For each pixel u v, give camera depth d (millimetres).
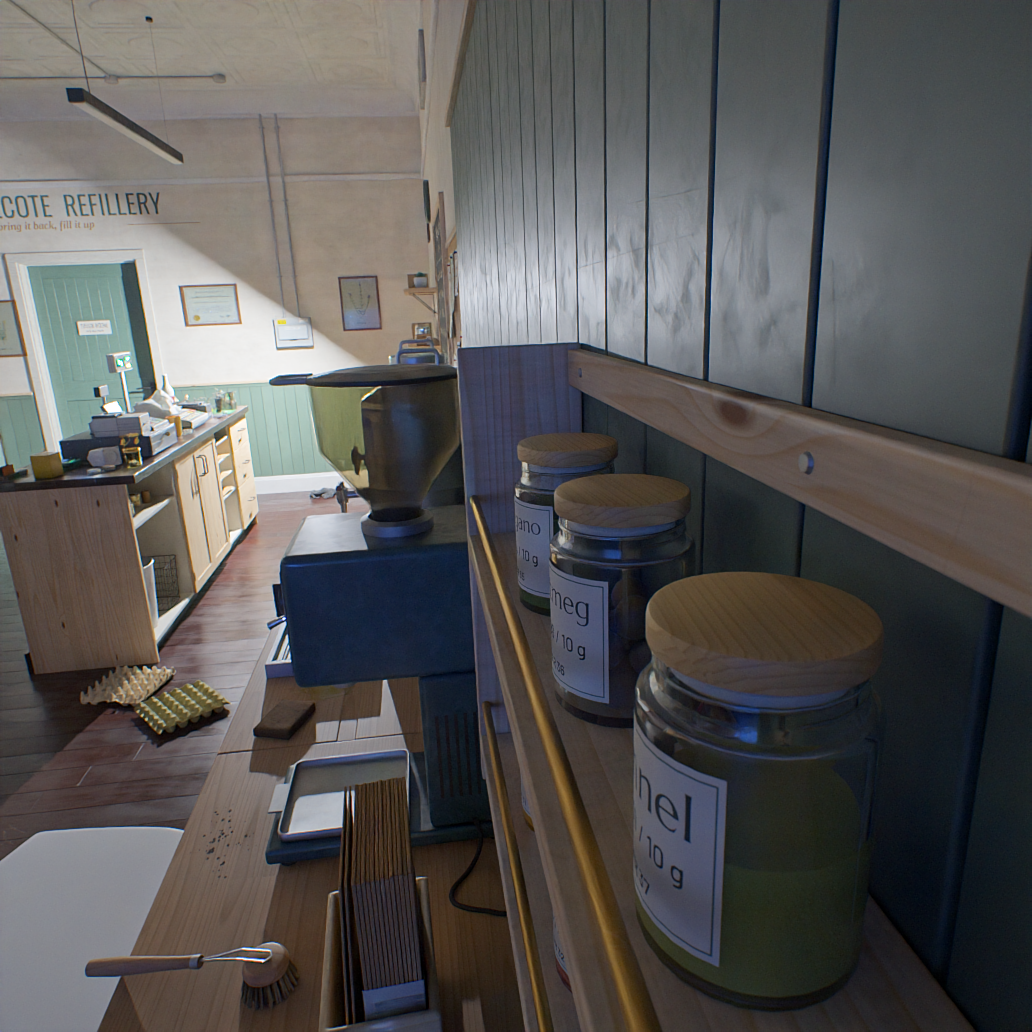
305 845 953
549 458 446
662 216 403
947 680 205
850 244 235
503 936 845
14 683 3411
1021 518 158
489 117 1131
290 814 1008
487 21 1078
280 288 6308
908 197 206
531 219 824
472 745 946
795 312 271
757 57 285
